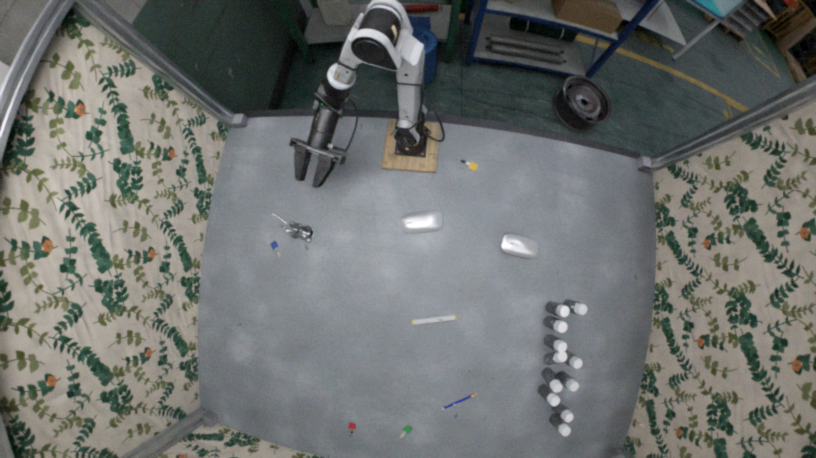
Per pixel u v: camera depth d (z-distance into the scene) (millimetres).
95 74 284
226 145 767
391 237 715
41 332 212
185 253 646
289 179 744
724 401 327
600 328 666
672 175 627
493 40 1605
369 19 307
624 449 587
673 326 565
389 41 317
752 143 337
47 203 238
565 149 736
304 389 667
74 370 269
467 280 697
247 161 756
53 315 244
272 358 679
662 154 636
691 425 393
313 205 732
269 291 704
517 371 660
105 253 381
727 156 418
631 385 635
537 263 697
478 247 707
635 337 656
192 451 485
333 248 715
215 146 726
